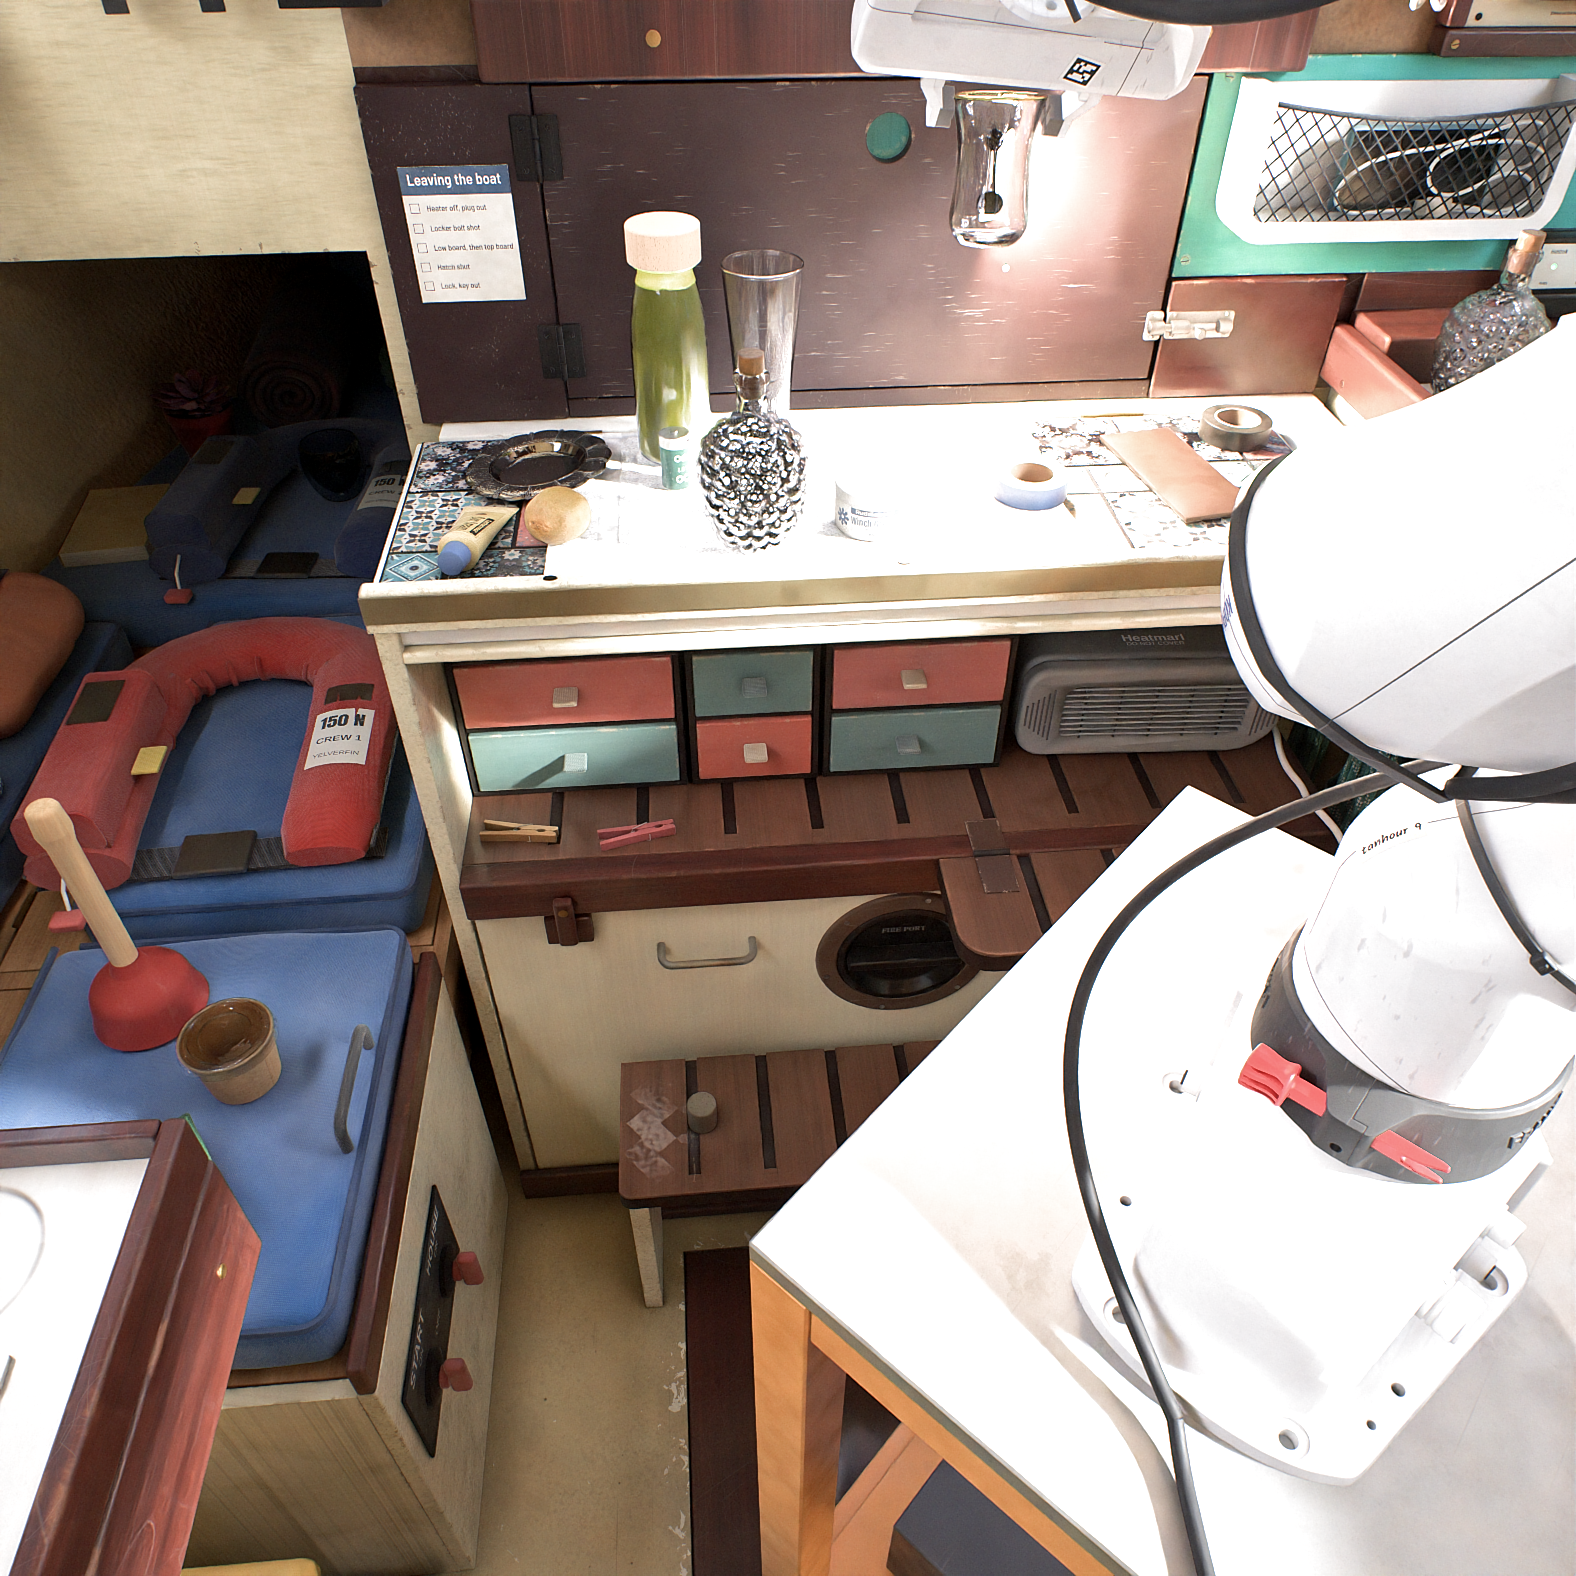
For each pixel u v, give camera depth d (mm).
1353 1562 474
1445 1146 473
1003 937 1042
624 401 1134
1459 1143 472
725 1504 1202
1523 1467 500
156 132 962
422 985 1115
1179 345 1143
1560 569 310
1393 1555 475
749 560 941
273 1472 957
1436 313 1139
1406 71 1008
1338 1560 474
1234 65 979
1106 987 691
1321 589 357
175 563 1546
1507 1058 447
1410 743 379
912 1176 601
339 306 2031
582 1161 1430
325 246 1031
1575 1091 639
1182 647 1168
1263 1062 492
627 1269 1386
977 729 1173
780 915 1171
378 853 1189
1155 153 1026
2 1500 485
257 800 1257
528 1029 1254
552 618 914
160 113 953
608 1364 1305
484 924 1142
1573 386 303
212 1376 606
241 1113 976
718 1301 1359
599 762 1158
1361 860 462
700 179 1008
